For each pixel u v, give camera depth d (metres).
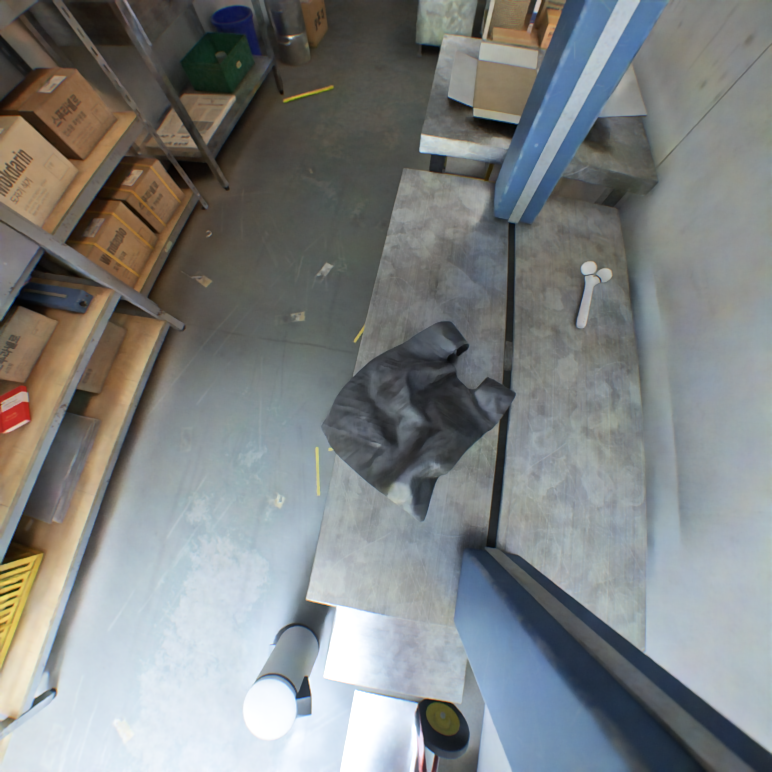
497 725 0.212
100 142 0.995
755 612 0.304
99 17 0.869
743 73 0.410
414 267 0.555
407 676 0.848
